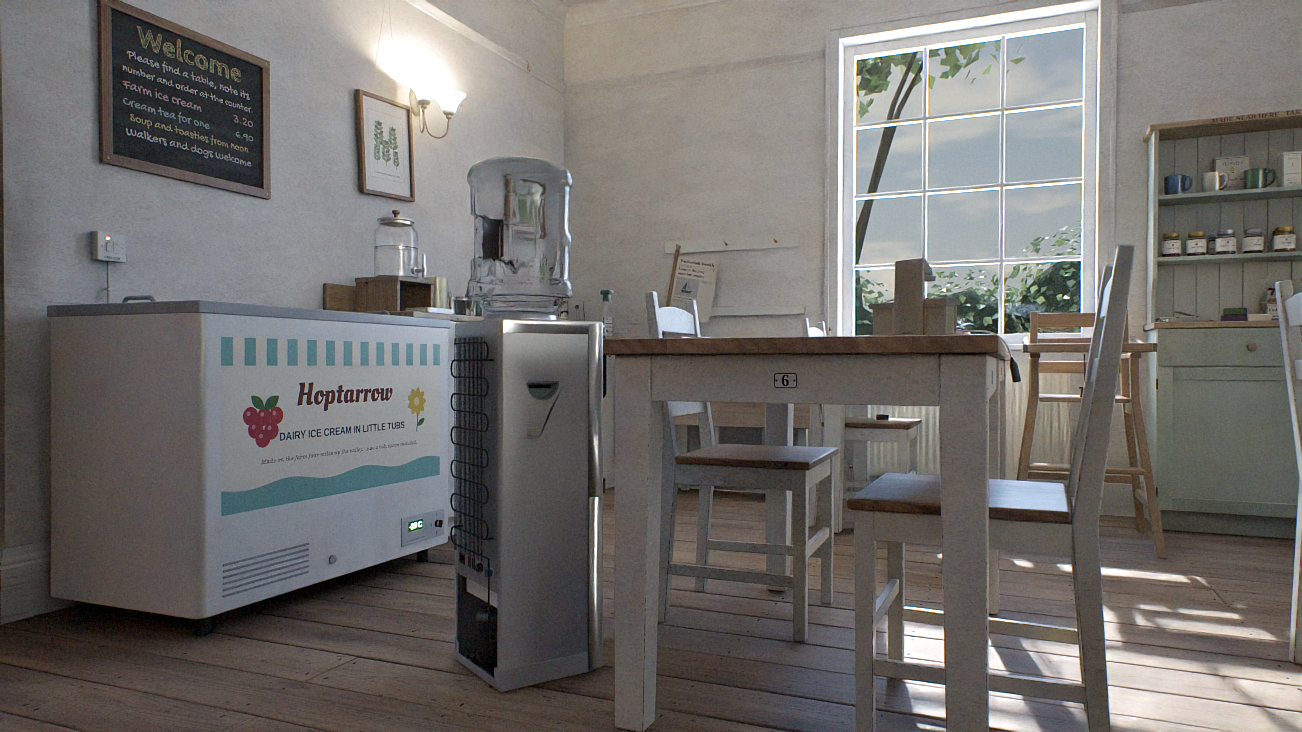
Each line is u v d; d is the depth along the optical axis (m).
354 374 2.660
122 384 2.272
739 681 1.916
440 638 2.214
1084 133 4.191
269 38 3.181
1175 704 1.805
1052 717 1.731
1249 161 3.776
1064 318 3.681
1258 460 3.536
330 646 2.152
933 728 1.674
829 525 2.530
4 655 2.103
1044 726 1.688
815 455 2.336
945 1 4.335
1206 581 2.826
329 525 2.569
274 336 2.378
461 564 2.024
